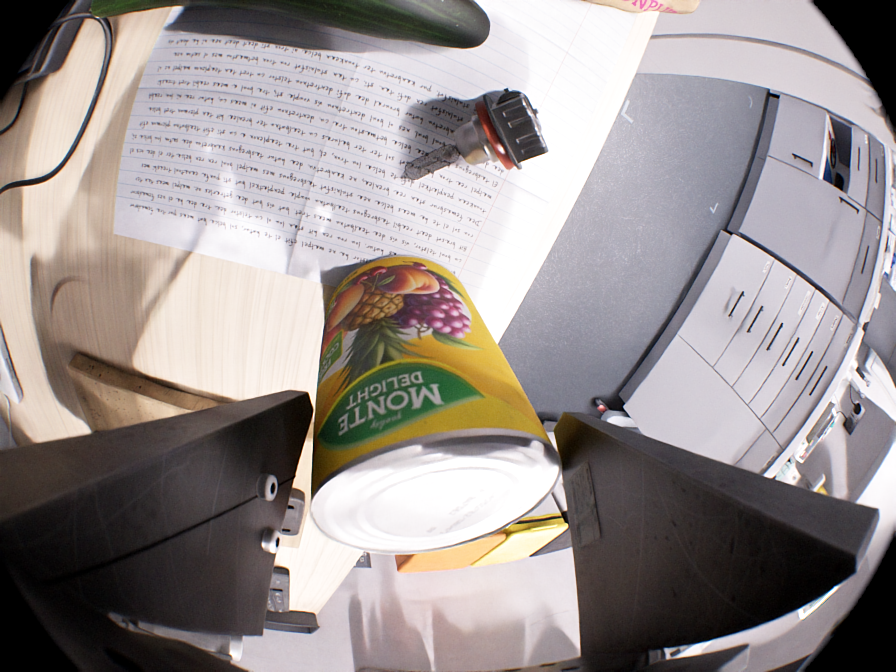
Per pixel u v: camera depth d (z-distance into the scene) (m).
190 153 0.099
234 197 0.116
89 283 0.108
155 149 0.090
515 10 0.092
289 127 0.107
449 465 0.076
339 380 0.094
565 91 0.118
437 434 0.069
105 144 0.076
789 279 0.741
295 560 0.331
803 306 0.673
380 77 0.104
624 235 1.037
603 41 0.103
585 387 1.454
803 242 0.688
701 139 0.854
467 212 0.145
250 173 0.113
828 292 0.573
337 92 0.104
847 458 0.466
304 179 0.121
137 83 0.067
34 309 0.092
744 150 0.895
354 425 0.077
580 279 1.103
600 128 0.131
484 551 0.937
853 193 0.359
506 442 0.075
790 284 0.737
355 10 0.066
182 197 0.108
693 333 1.176
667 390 1.247
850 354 0.427
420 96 0.112
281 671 0.492
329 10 0.065
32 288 0.085
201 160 0.102
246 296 0.143
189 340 0.146
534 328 1.179
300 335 0.162
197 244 0.122
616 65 0.111
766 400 0.785
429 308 0.112
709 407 1.028
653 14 0.090
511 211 0.149
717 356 1.043
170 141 0.092
